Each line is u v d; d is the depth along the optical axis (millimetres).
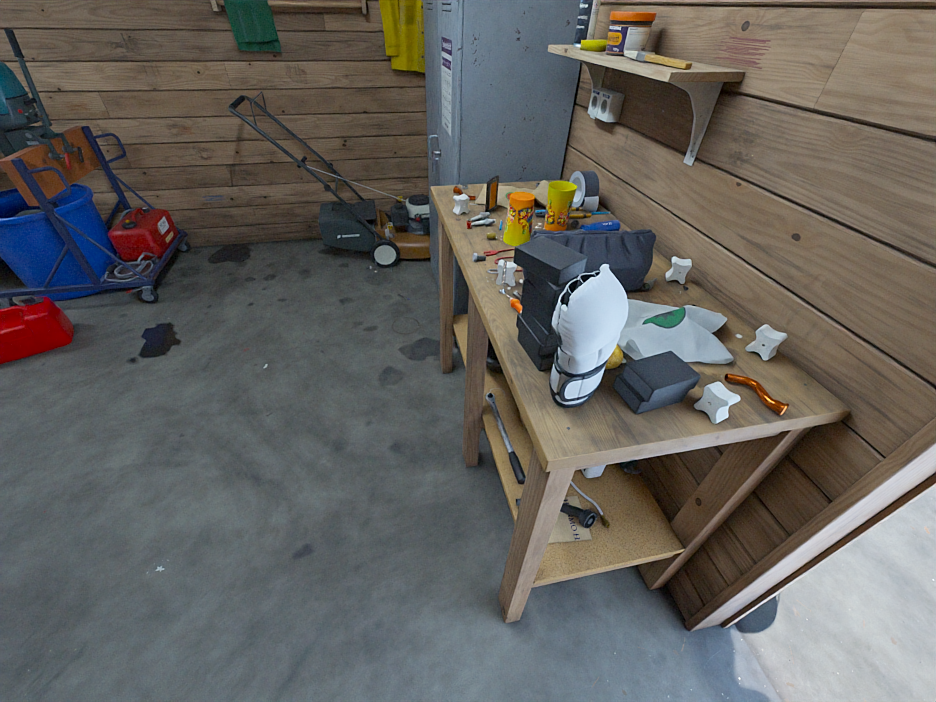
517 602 1087
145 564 1304
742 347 807
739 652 1150
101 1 2085
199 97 2415
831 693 1084
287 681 1086
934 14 542
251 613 1205
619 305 529
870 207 636
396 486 1528
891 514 744
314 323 2292
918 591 1279
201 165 2652
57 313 2083
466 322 1822
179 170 2636
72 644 1141
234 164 2681
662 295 949
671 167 1048
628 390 677
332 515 1438
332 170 2715
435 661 1124
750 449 838
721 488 928
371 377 1969
